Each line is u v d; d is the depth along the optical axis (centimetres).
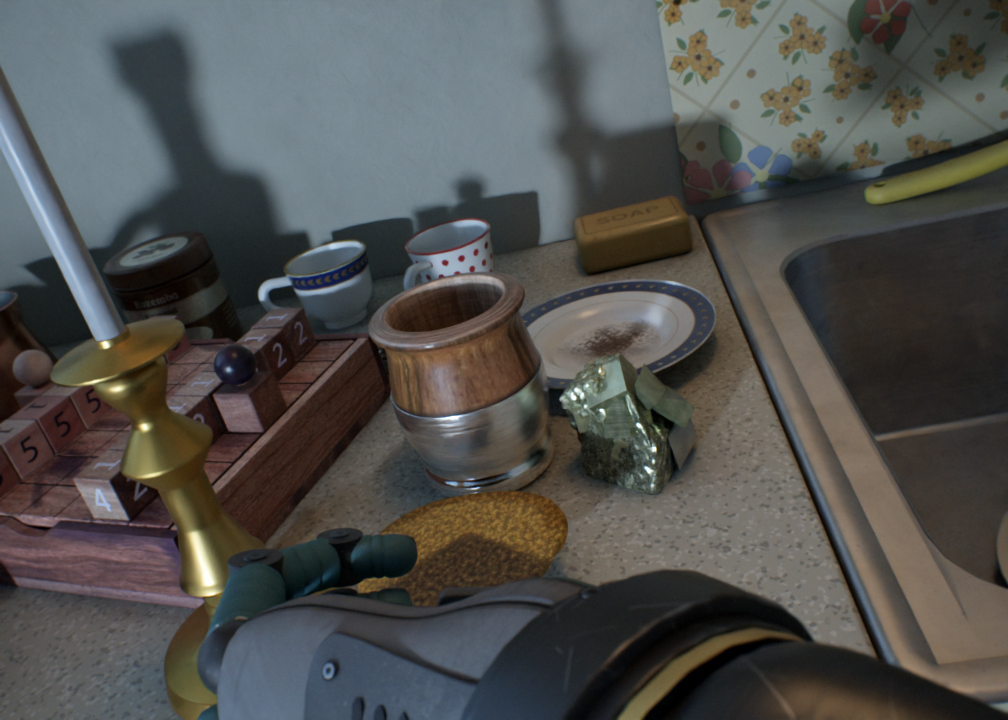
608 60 71.8
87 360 34.1
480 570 39.7
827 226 69.1
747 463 45.9
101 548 46.3
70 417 55.4
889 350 70.5
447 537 42.4
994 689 31.9
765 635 12.4
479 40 71.5
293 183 77.6
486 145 75.4
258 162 76.9
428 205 78.0
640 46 71.2
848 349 70.6
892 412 72.6
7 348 69.2
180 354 63.5
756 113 72.9
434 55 72.2
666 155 75.1
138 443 35.9
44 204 32.0
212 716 22.7
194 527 37.9
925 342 70.1
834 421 47.7
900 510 40.8
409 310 49.3
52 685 43.5
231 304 75.5
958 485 66.6
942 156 74.2
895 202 70.0
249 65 73.2
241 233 79.9
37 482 51.8
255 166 77.1
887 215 68.3
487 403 45.3
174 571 45.0
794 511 42.0
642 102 73.2
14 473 52.0
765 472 45.0
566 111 73.8
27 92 75.0
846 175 75.3
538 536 40.0
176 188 78.3
